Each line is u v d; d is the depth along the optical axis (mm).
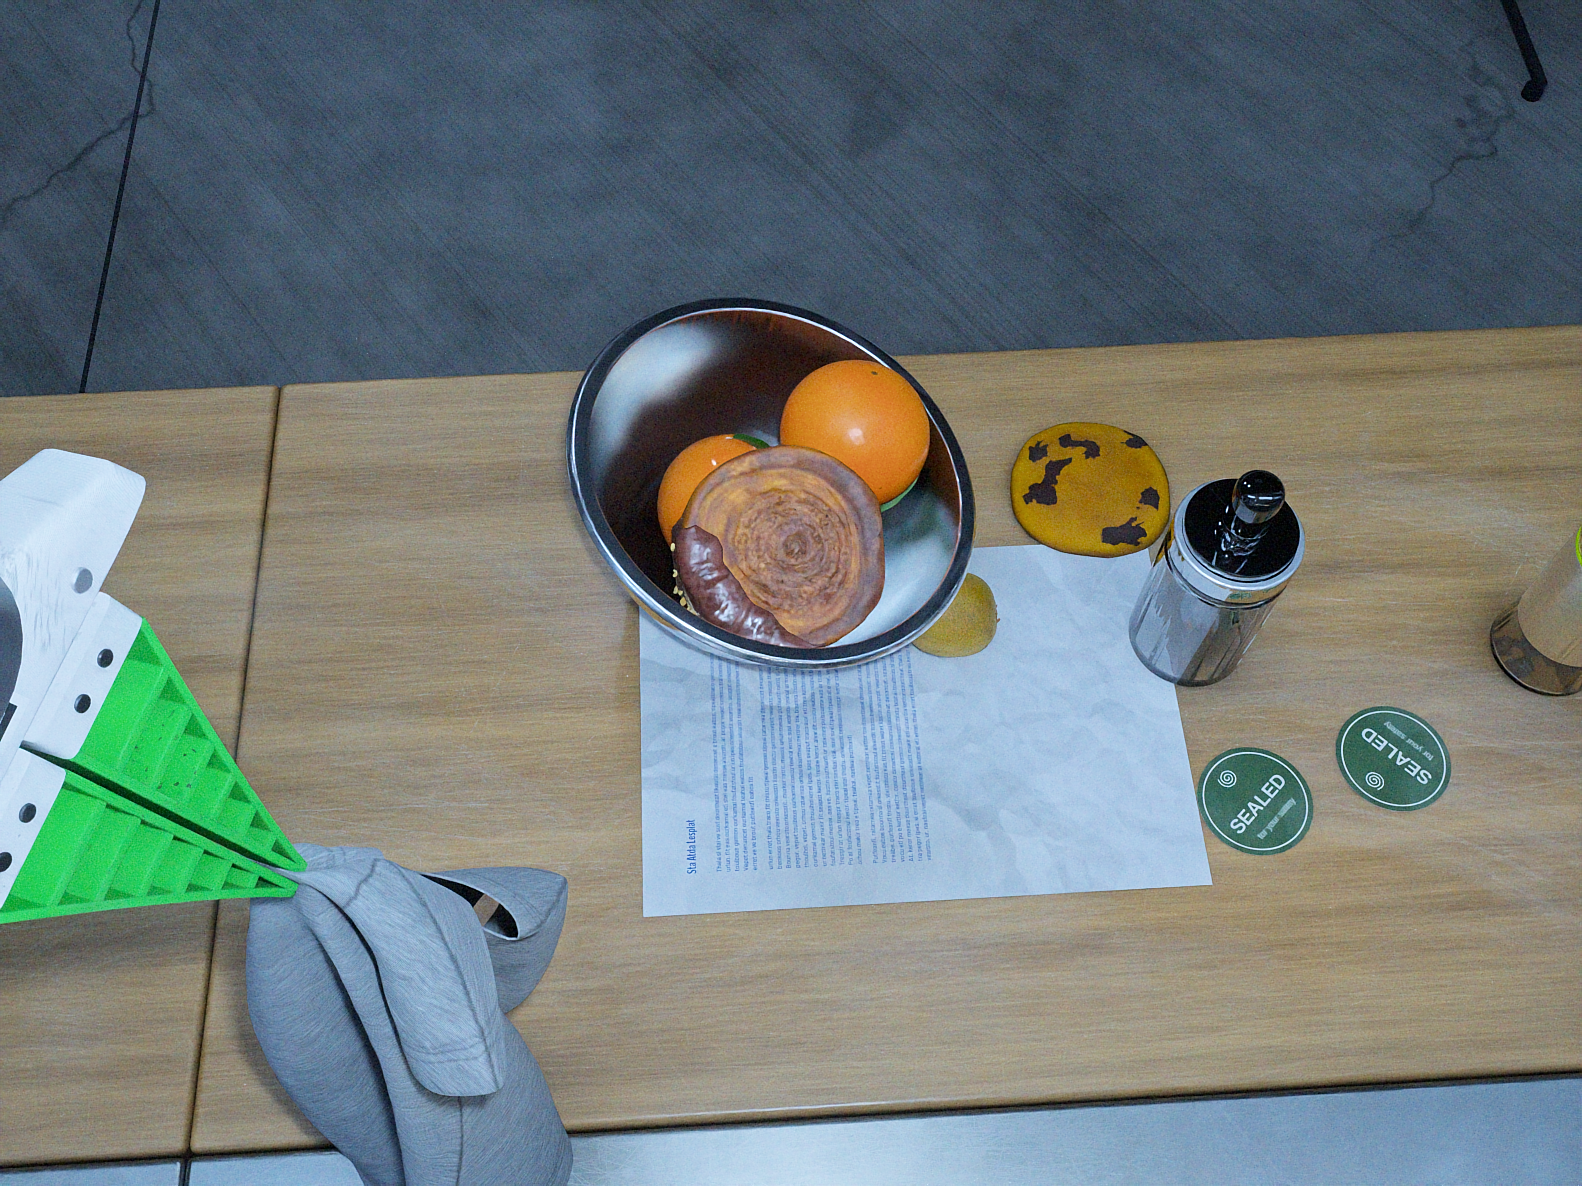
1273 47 2304
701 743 860
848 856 829
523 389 975
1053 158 2198
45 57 2289
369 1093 613
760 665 883
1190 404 970
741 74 2275
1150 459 938
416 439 957
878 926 812
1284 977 800
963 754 857
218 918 815
